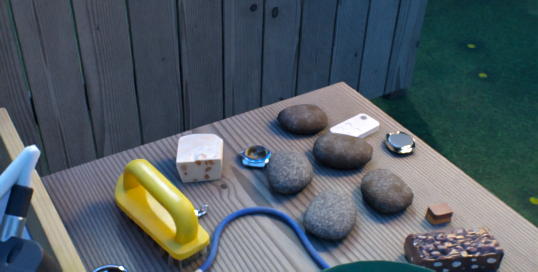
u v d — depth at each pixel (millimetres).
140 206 730
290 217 765
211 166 813
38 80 1620
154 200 739
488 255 697
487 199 818
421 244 705
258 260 716
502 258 704
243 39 1922
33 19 1527
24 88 1611
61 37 1592
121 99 1793
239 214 769
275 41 1998
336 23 2107
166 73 1831
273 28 1965
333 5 2054
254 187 819
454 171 863
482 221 783
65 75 1655
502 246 749
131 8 1657
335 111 973
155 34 1740
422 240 709
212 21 1822
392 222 776
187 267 703
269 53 2012
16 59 1558
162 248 710
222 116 2046
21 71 1582
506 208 805
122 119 1833
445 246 698
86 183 813
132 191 751
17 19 1506
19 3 1488
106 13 1625
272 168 812
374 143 909
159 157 863
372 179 801
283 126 918
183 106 1939
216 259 715
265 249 730
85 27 1614
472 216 790
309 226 739
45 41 1574
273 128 930
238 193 809
